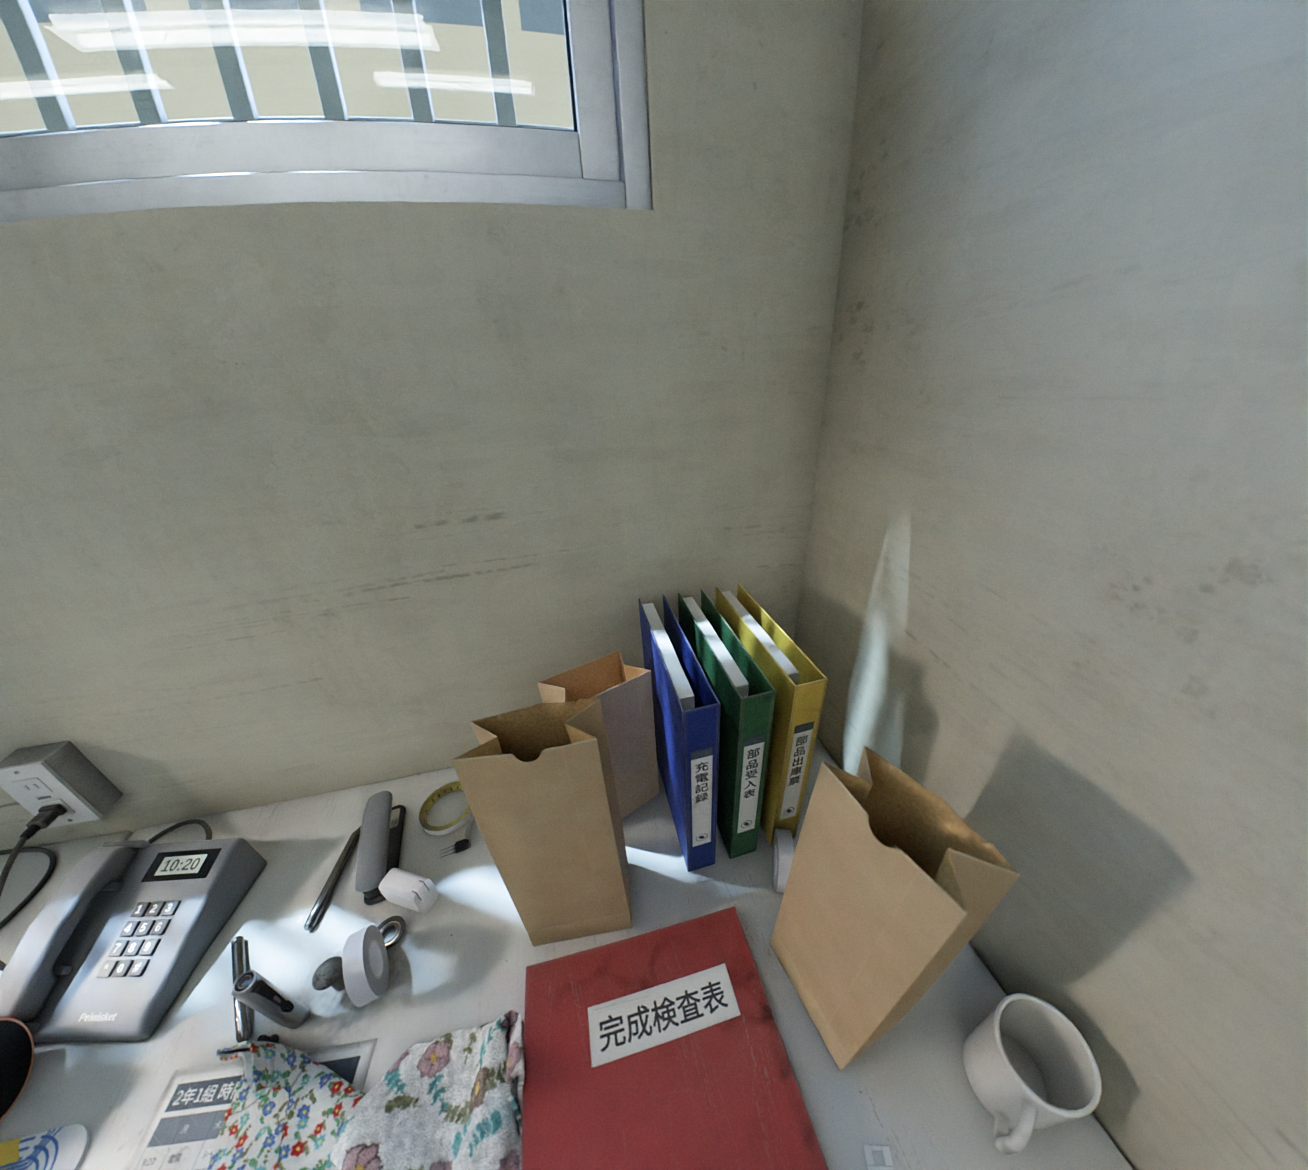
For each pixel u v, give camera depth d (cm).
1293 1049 20.0
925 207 36.6
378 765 64.8
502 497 51.4
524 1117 31.3
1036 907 36.4
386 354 41.5
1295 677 19.7
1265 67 16.2
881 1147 31.2
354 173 35.0
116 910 43.2
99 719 49.3
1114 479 26.8
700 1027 37.2
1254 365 19.5
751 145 41.4
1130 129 21.9
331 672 55.6
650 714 55.2
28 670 44.2
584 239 41.6
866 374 48.3
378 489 47.1
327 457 44.2
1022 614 34.7
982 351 34.2
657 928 47.2
